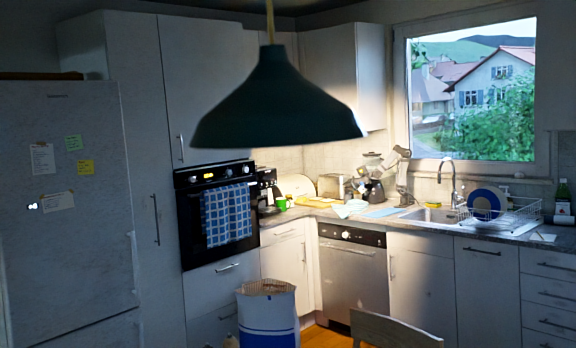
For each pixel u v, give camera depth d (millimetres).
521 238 2705
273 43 981
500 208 2914
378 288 3397
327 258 3684
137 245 2777
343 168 4206
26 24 2913
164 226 2887
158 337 2899
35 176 2319
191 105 2976
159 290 2886
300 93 909
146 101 2775
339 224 3552
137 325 2665
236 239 3128
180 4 3554
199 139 918
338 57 3650
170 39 2864
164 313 2917
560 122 2709
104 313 2574
